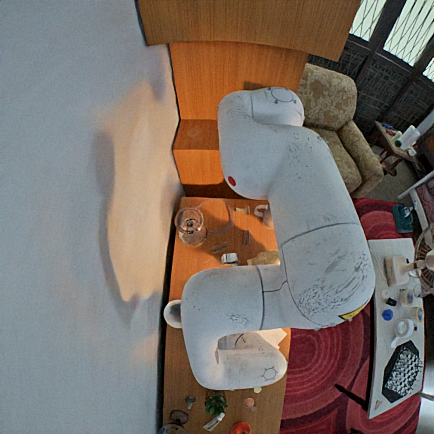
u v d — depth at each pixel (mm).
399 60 762
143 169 396
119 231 306
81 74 145
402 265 674
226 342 439
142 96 327
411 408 519
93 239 227
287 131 148
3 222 87
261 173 151
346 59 1021
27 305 103
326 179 122
